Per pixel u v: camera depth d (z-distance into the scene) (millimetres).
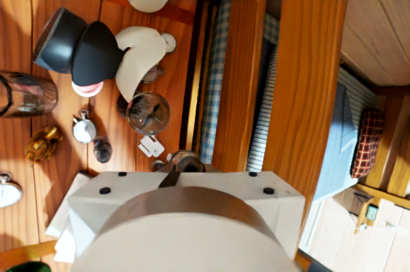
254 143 587
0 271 337
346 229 1738
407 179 1332
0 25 275
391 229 1391
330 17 229
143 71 322
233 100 425
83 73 269
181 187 63
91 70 281
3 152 305
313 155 257
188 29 457
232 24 429
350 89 1089
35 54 270
